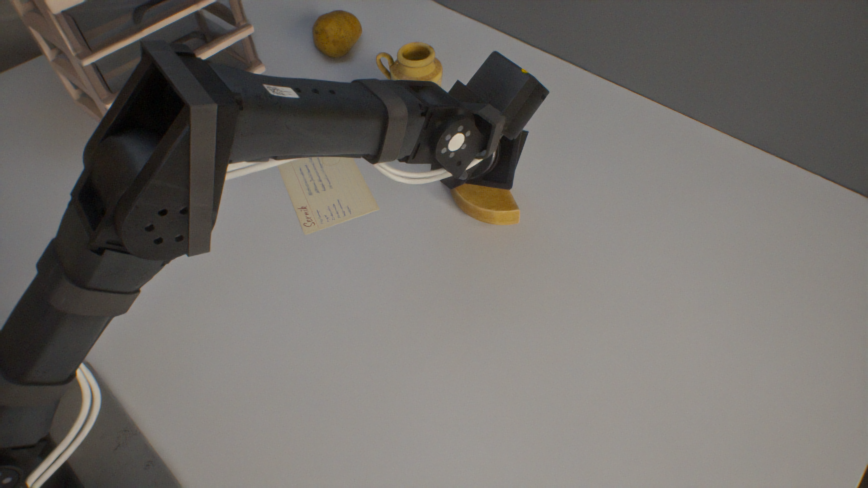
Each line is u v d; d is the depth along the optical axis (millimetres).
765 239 710
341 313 663
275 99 389
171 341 648
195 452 568
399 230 740
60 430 574
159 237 381
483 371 612
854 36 653
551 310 656
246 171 485
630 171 793
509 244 719
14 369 399
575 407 583
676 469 542
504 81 550
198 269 711
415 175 569
